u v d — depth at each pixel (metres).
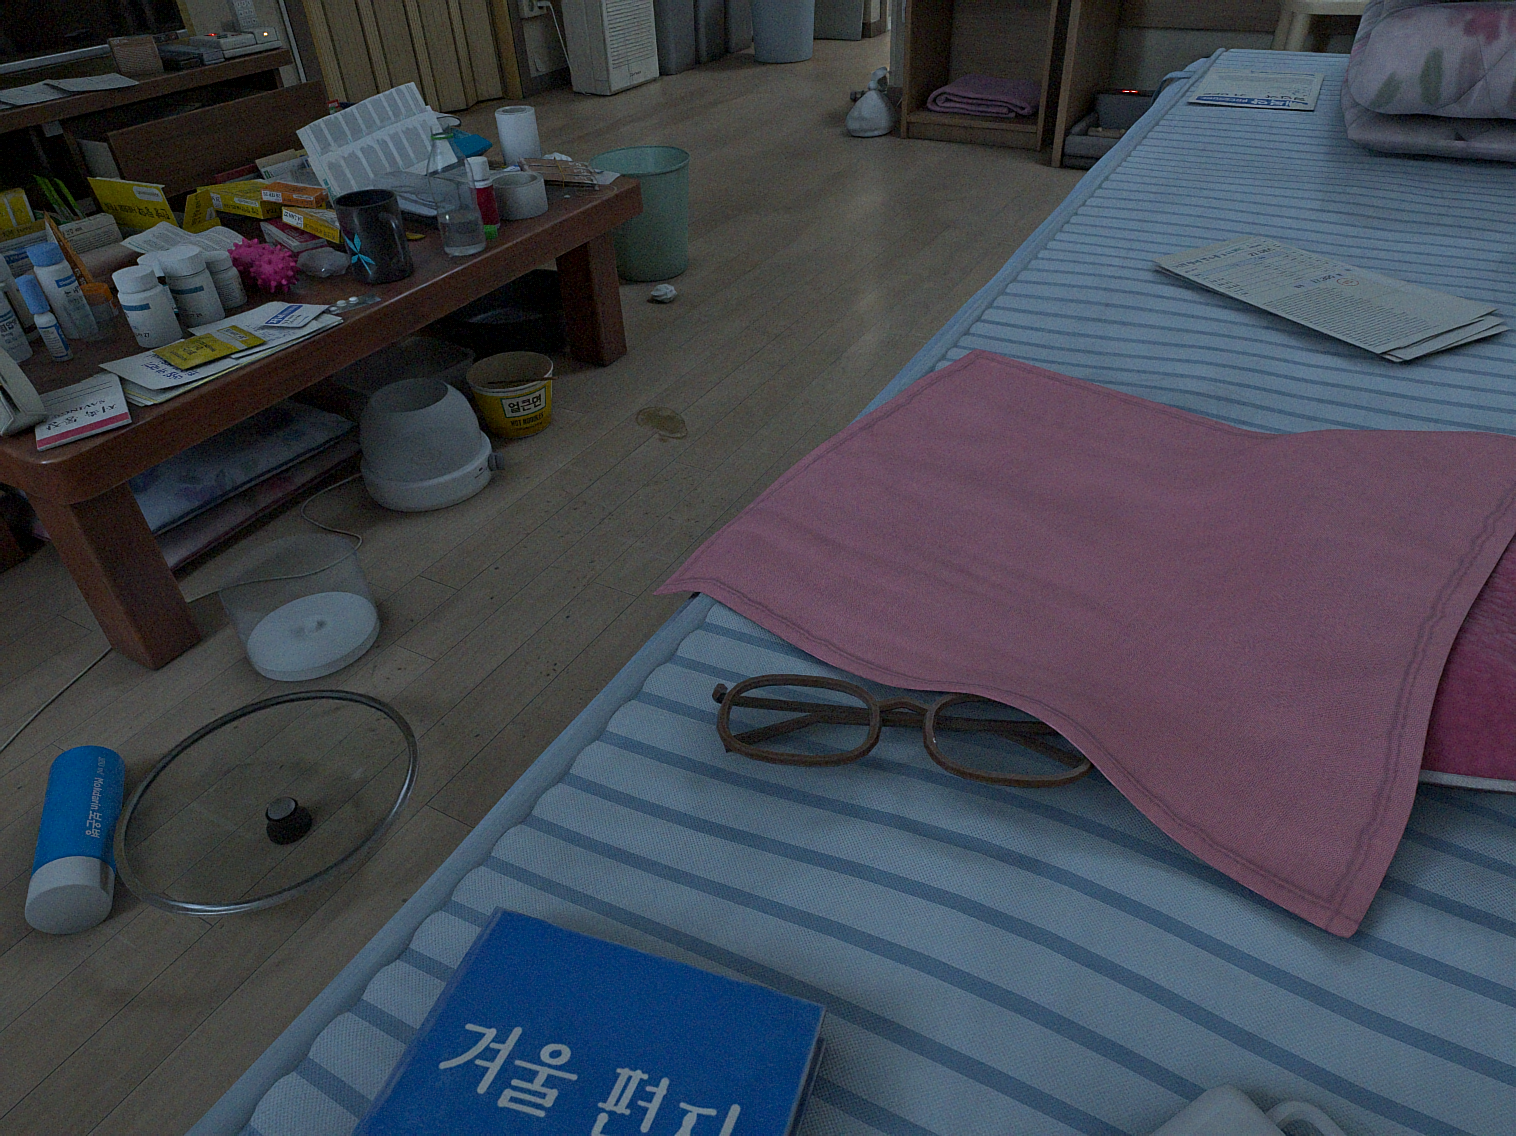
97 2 2.110
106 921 0.950
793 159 2.966
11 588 1.389
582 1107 0.244
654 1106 0.244
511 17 3.626
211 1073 0.828
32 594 1.375
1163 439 0.518
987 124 2.953
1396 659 0.328
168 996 0.885
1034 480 0.494
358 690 1.194
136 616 1.192
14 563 1.429
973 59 3.199
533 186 1.553
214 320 1.274
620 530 1.442
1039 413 0.545
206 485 1.412
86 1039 0.857
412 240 1.507
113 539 1.144
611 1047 0.256
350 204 1.357
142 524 1.169
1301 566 0.380
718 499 1.497
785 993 0.266
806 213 2.558
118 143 1.972
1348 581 0.360
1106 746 0.336
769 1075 0.249
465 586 1.350
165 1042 0.851
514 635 1.263
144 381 1.122
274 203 1.513
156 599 1.209
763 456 1.593
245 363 1.168
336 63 3.186
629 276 2.220
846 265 2.252
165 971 0.905
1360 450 0.420
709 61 4.210
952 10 3.152
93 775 1.020
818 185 2.748
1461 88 0.796
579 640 1.251
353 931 0.931
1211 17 2.833
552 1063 0.253
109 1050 0.848
